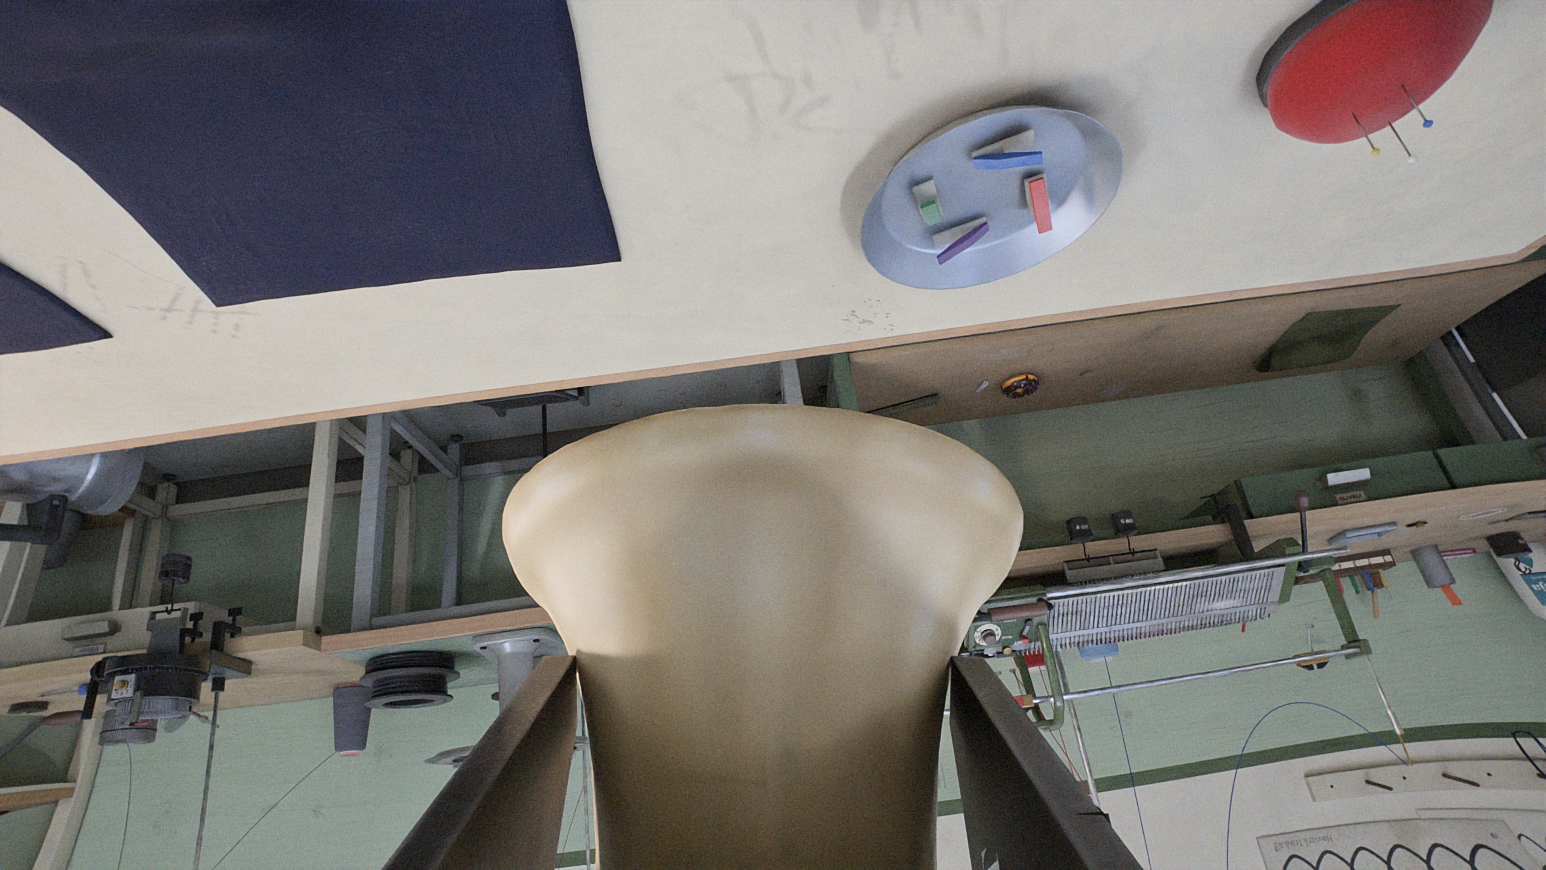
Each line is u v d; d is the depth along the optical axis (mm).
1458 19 287
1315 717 2041
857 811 91
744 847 88
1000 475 109
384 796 2081
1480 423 2345
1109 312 499
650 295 422
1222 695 2078
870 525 99
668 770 94
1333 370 2373
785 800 90
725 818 89
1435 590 2155
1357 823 1939
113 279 358
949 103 328
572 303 420
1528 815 1942
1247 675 2094
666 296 424
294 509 2422
